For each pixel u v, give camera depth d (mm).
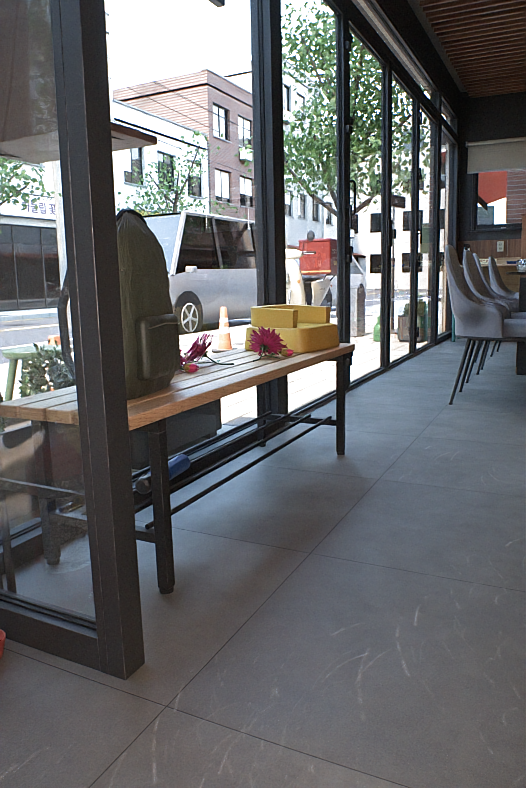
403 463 2362
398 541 1660
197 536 1728
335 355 2319
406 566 1513
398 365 5032
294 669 1119
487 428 2871
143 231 1436
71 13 903
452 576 1454
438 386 4016
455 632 1221
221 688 1070
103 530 1053
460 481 2135
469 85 6595
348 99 3620
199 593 1407
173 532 1759
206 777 871
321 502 1970
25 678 1104
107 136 969
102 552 1063
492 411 3231
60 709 1020
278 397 2940
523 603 1320
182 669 1126
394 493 2034
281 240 2867
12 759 908
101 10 935
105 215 977
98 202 960
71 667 1136
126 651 1092
